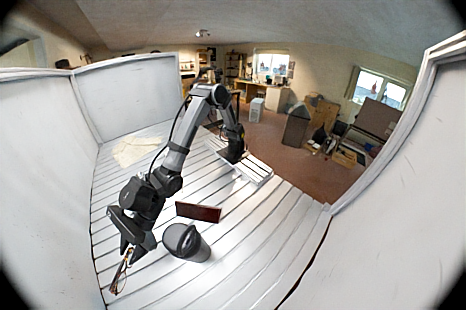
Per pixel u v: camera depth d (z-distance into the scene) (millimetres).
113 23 838
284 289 206
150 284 199
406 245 52
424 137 94
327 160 1750
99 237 258
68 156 314
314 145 1952
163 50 3142
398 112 1027
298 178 1458
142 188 212
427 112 90
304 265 257
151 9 839
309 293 148
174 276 229
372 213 175
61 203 190
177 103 1095
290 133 1929
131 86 747
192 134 306
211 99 315
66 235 149
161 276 221
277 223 388
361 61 1637
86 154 482
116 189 447
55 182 198
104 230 286
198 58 3832
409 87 1101
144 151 698
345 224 261
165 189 266
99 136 708
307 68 2648
